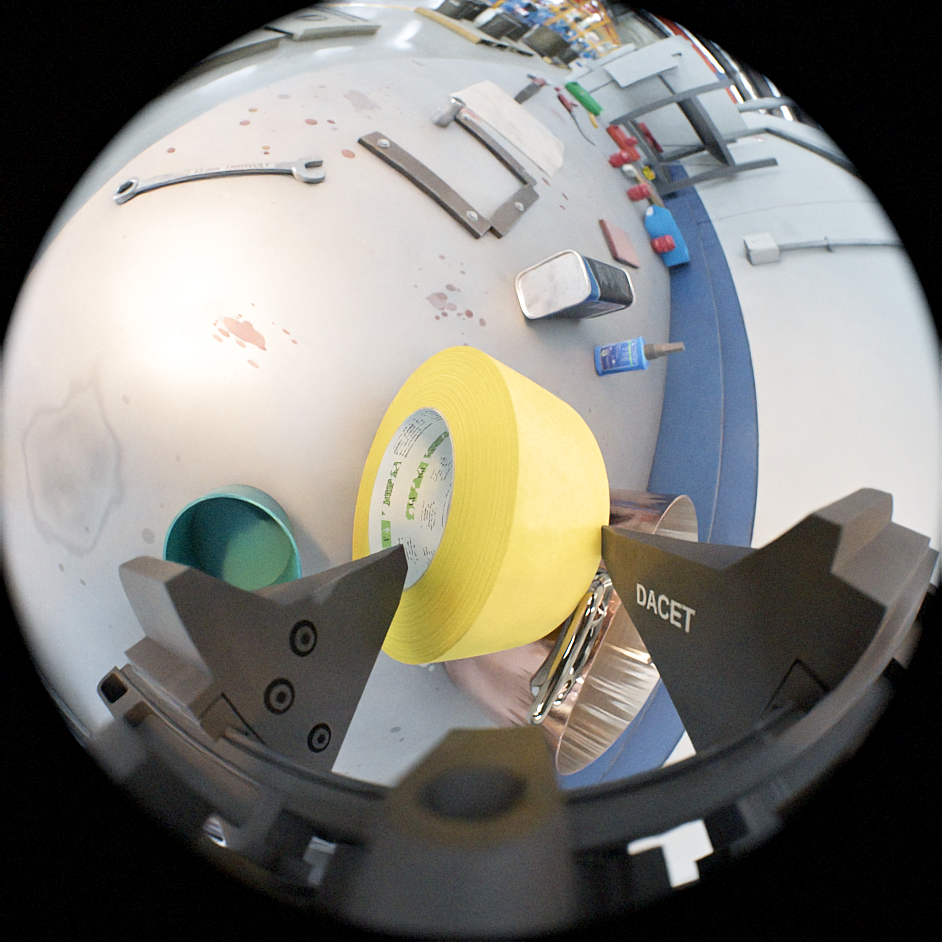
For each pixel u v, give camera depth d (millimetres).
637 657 257
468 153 209
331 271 153
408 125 165
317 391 156
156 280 84
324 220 144
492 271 231
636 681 234
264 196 114
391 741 181
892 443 117
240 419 130
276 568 141
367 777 162
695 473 380
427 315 197
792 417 293
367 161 152
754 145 471
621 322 382
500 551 68
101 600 65
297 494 151
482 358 97
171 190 67
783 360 329
